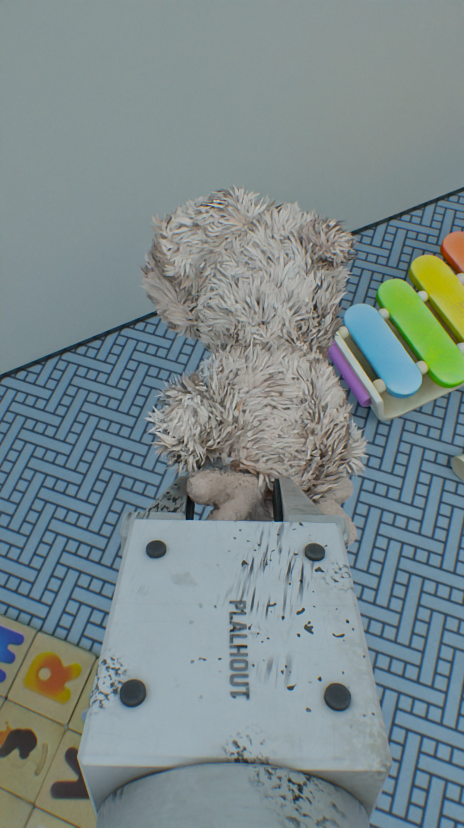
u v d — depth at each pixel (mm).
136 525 170
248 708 122
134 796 112
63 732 413
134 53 343
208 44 359
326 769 113
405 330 490
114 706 122
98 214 438
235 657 133
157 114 386
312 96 432
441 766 400
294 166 489
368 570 461
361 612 447
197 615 143
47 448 519
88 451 516
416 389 465
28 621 454
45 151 373
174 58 357
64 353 562
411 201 614
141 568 156
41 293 484
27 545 481
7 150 360
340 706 121
